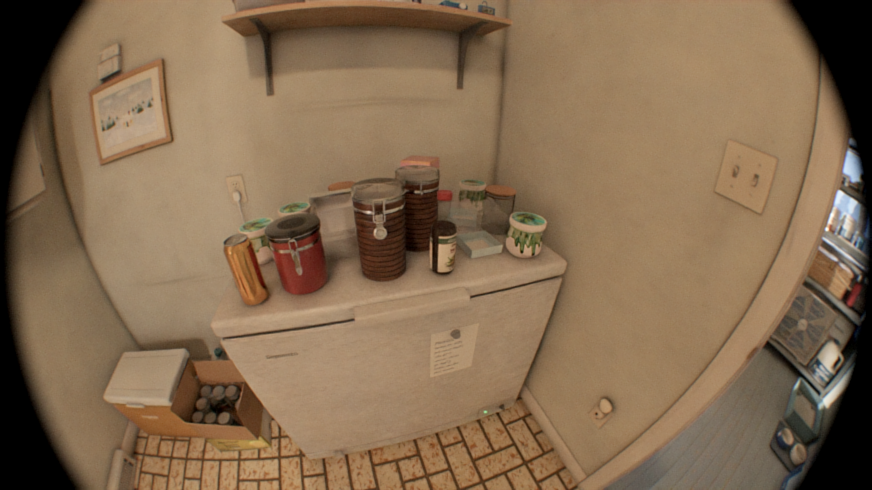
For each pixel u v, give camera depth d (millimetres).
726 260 377
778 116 212
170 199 793
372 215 556
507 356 884
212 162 809
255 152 858
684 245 473
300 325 549
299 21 629
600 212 706
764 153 261
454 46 901
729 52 259
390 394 780
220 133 774
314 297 580
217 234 937
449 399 908
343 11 605
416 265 709
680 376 481
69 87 342
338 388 694
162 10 443
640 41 444
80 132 465
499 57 970
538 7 712
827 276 749
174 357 864
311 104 852
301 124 874
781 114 205
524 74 890
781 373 942
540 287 756
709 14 258
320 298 578
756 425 737
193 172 793
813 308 783
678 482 685
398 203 569
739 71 257
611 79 564
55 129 370
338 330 594
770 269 276
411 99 961
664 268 530
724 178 356
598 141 663
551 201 904
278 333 550
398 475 890
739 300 349
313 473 852
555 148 835
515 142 1040
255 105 780
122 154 610
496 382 956
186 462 718
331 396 702
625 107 552
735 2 188
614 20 484
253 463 828
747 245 328
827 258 678
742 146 302
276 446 924
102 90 450
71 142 452
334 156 973
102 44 360
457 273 682
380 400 781
